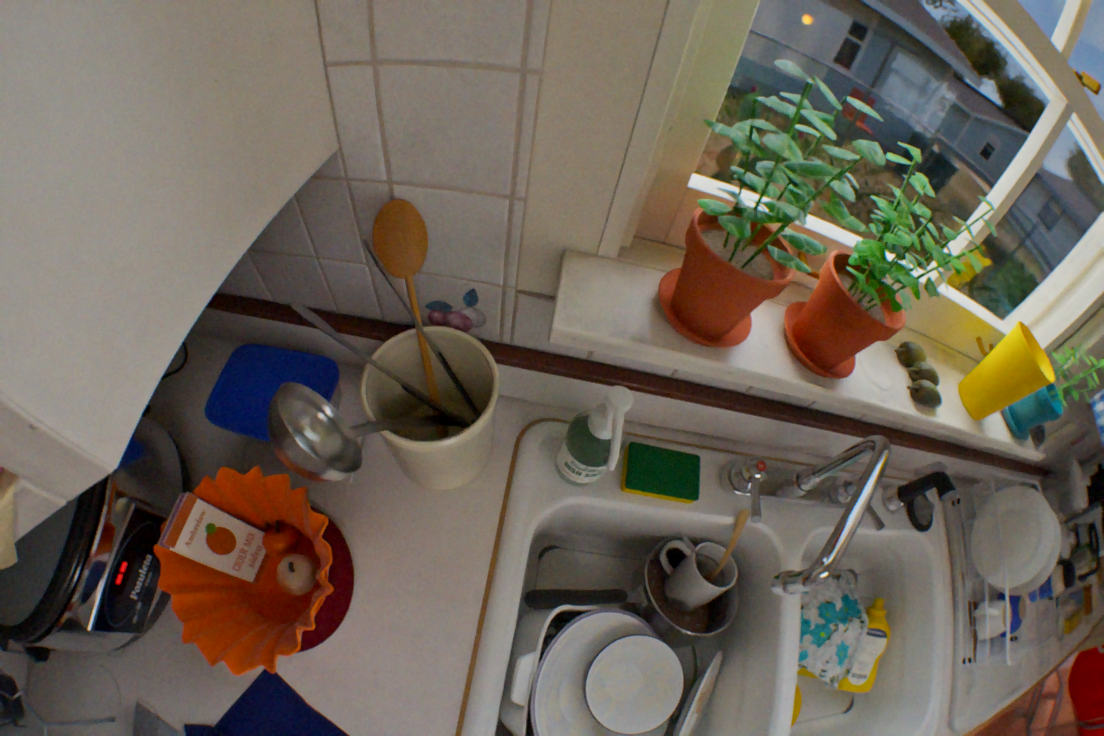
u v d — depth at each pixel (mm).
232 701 318
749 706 410
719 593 503
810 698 506
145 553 304
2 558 91
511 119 262
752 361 319
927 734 295
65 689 228
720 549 554
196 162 157
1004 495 416
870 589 598
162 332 167
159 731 260
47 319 92
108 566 249
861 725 422
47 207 78
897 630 487
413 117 268
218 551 356
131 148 112
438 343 443
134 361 149
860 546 565
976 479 563
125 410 146
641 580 524
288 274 452
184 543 321
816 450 562
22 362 81
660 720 395
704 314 298
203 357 559
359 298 473
